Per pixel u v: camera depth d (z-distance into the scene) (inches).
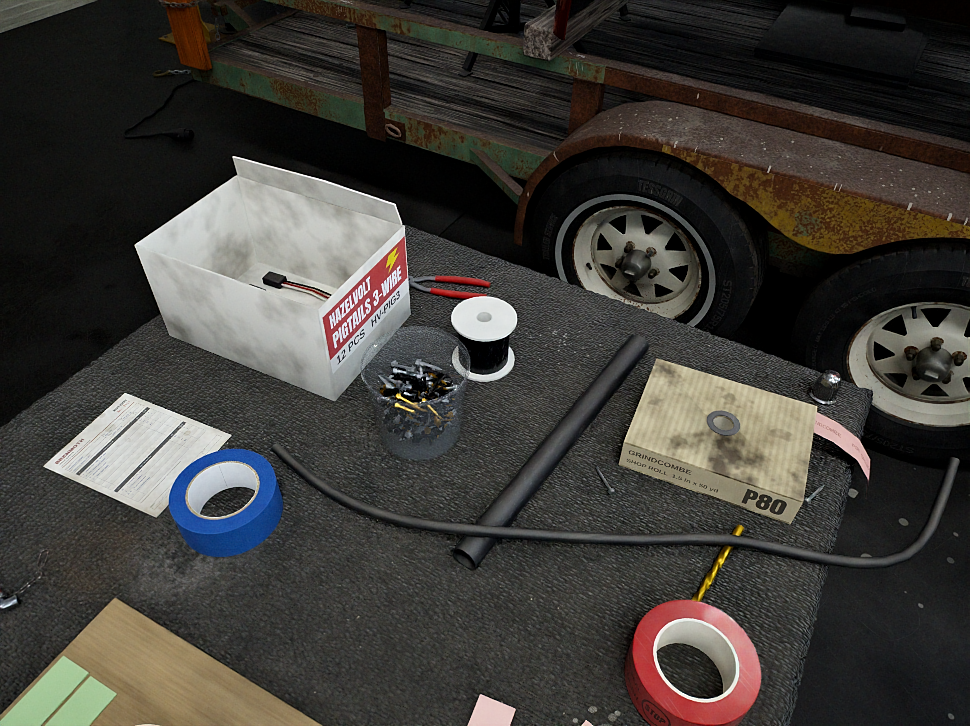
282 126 139.37
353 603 30.71
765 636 30.06
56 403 38.56
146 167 127.19
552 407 39.09
